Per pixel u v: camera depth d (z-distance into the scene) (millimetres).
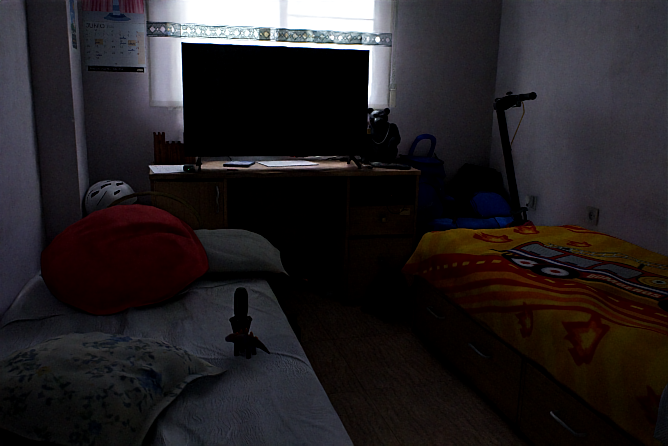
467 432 2099
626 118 2759
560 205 3248
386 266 3320
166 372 1346
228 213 3493
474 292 2326
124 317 1824
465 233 2715
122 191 3049
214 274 2270
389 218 3262
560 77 3208
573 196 3141
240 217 3516
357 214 3208
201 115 3068
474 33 3726
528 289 2042
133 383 1253
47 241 2978
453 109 3800
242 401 1394
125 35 3209
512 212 3211
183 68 2996
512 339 2070
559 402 1843
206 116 3075
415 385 2425
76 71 3011
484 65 3790
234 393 1433
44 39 2782
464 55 3740
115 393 1212
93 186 3039
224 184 2988
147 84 3295
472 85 3798
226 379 1501
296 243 3642
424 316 2809
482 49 3763
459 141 3859
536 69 3412
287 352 1662
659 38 2559
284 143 3211
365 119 3300
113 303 1910
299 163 3381
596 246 2598
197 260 2104
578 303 1847
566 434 1815
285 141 3210
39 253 2813
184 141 3075
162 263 1990
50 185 2925
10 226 2319
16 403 1200
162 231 2092
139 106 3309
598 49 2920
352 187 3272
